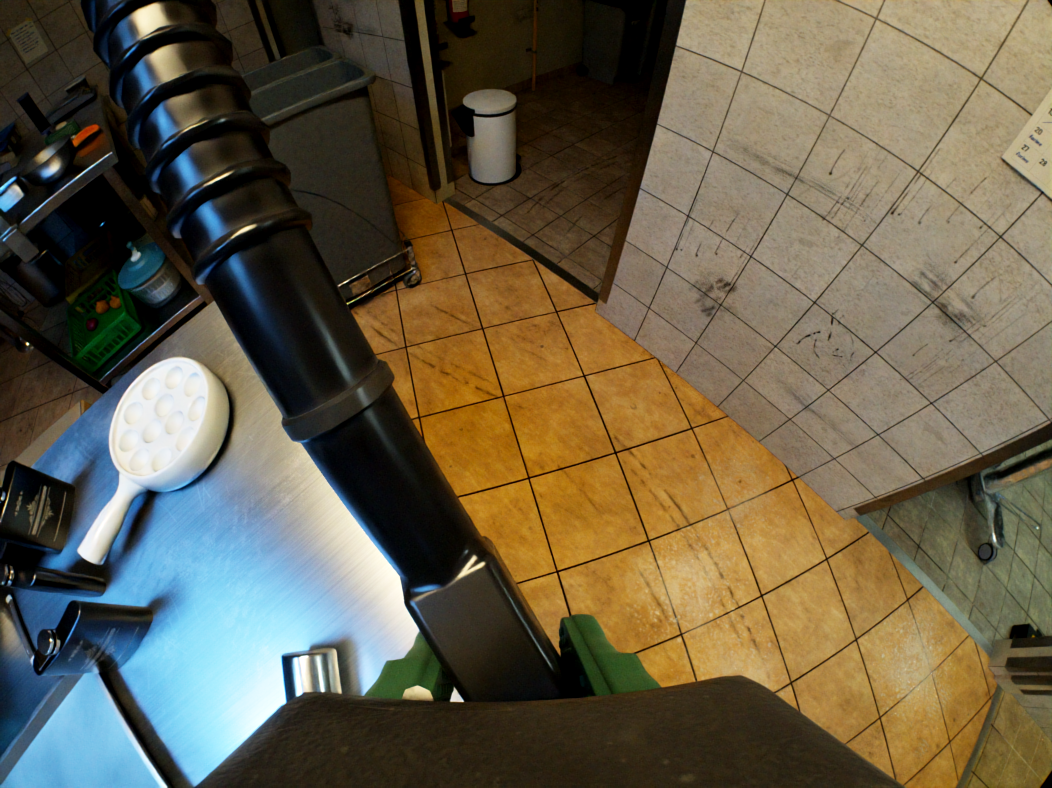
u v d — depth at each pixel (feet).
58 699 0.823
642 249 3.854
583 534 3.863
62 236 6.061
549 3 7.046
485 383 4.710
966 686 2.475
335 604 1.079
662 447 4.252
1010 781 1.666
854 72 1.500
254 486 1.257
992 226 1.331
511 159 6.225
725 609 3.401
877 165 1.738
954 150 1.305
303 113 2.858
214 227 0.179
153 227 3.608
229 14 5.792
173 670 0.953
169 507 1.219
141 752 0.764
